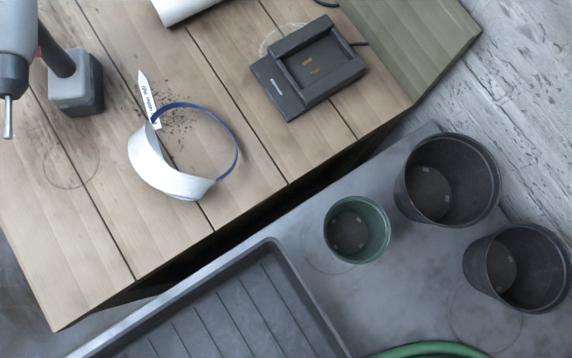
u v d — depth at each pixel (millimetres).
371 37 722
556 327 640
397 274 654
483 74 561
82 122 703
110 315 1457
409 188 685
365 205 614
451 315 641
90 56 679
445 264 659
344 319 637
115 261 650
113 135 698
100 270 646
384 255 660
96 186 678
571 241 593
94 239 657
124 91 717
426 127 712
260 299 639
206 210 672
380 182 688
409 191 684
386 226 593
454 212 649
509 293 634
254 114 712
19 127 698
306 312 635
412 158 641
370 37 725
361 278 651
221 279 624
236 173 687
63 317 629
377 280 651
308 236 665
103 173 683
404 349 613
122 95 715
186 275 1190
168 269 1049
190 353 619
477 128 642
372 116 715
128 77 723
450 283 652
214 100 716
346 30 753
